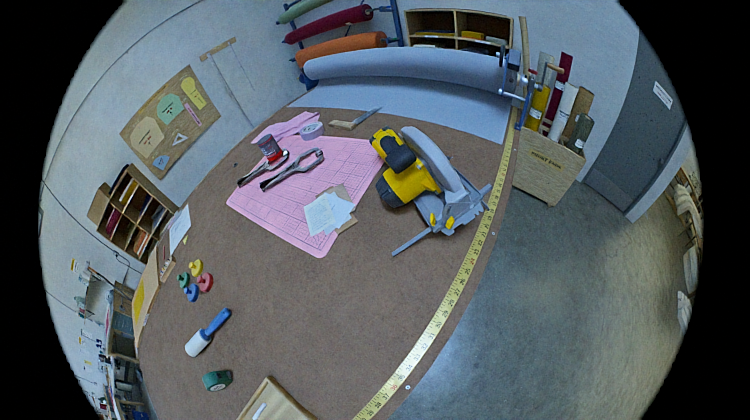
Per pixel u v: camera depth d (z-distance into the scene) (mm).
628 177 653
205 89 1415
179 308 446
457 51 552
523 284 1031
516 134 553
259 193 638
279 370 317
